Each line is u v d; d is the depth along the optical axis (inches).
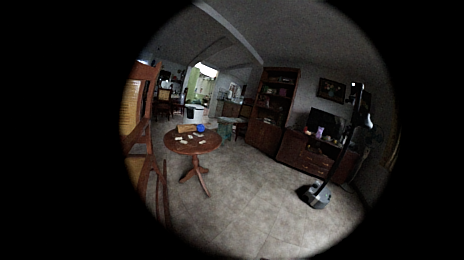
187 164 29.56
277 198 27.55
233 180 32.37
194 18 17.61
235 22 28.23
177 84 102.56
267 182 36.42
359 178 29.38
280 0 11.25
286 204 24.71
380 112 23.40
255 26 31.41
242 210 19.65
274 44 46.34
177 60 73.82
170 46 37.43
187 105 38.28
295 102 65.07
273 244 8.97
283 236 11.52
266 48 53.42
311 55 44.39
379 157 18.40
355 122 17.05
